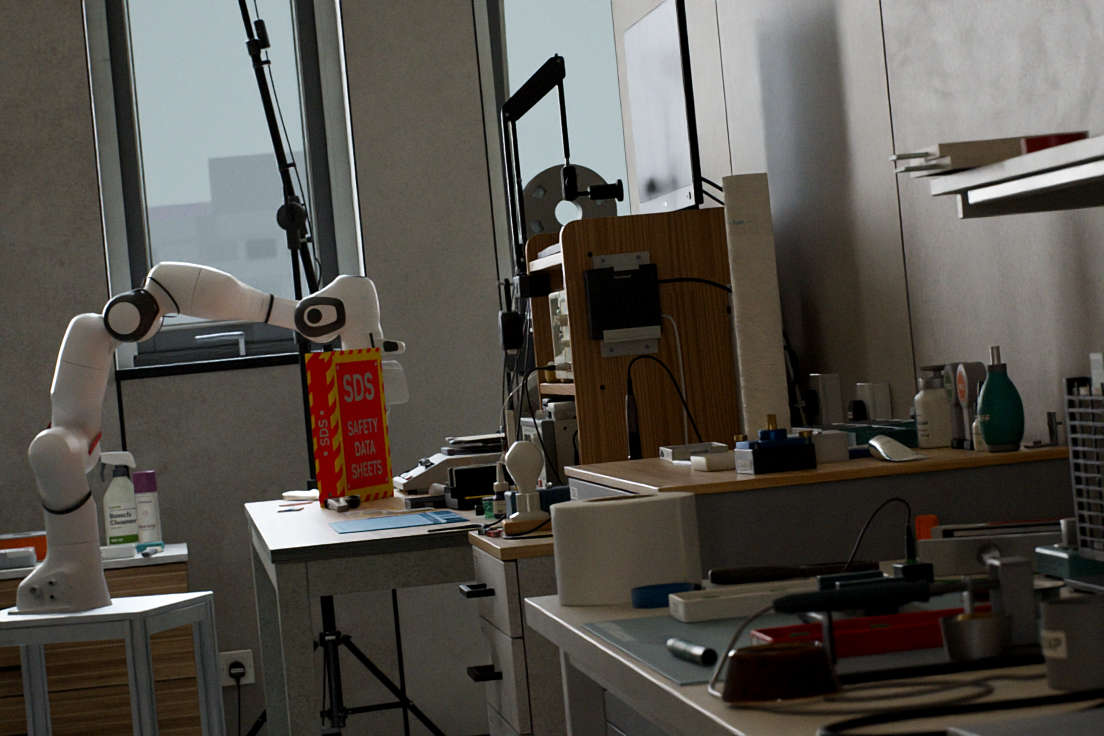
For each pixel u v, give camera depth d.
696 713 2.384
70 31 8.028
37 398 8.007
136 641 6.605
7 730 7.381
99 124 8.222
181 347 8.266
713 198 5.636
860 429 4.275
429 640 8.118
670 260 5.313
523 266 5.848
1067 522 3.172
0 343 7.998
